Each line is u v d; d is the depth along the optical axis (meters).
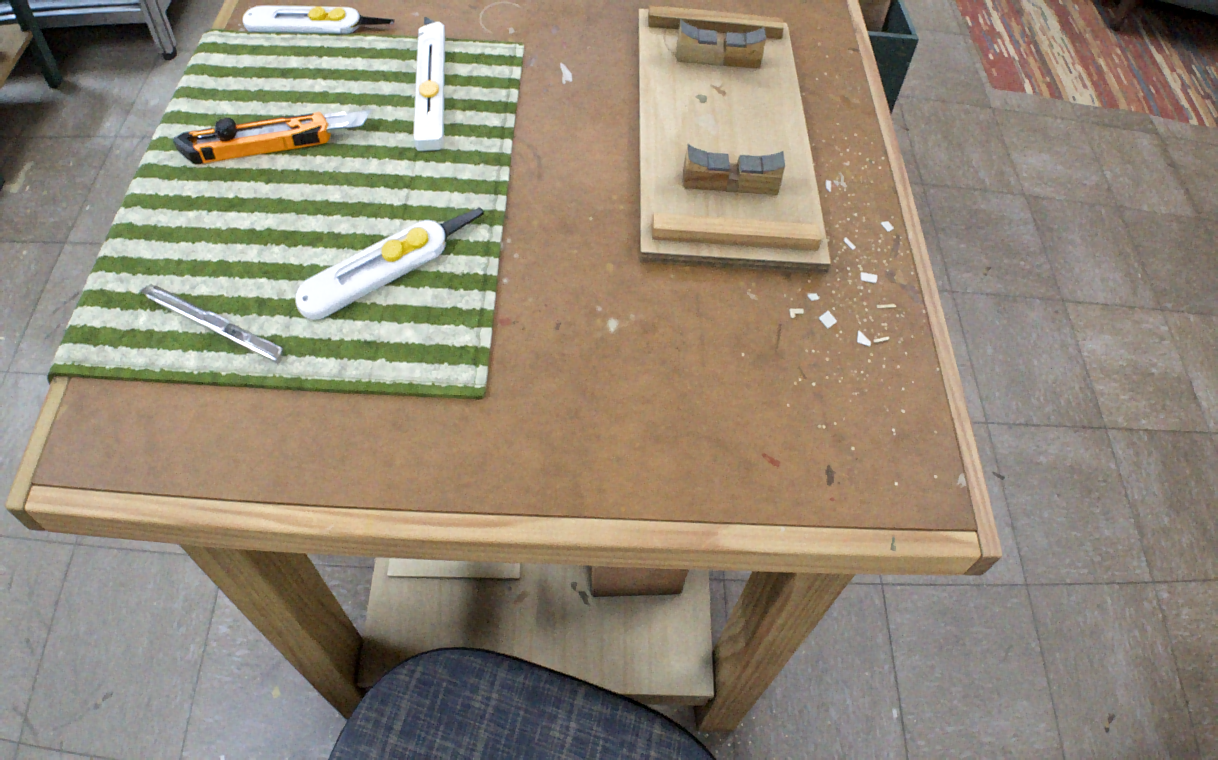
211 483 0.487
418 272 0.585
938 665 1.245
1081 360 1.608
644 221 0.623
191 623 1.165
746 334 0.589
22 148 1.655
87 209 1.574
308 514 0.483
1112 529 1.403
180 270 0.566
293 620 0.767
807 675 1.220
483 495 0.502
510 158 0.660
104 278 0.554
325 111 0.668
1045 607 1.312
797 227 0.618
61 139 1.677
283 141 0.631
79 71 1.804
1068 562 1.360
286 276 0.572
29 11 1.620
